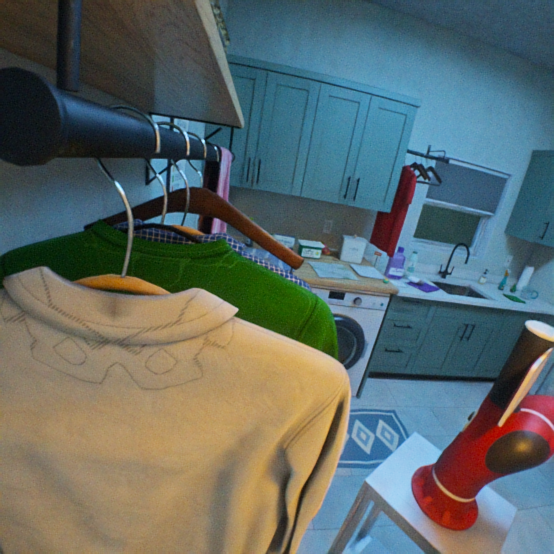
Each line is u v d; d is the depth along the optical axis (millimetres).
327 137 2026
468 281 2916
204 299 244
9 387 261
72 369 253
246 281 343
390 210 2254
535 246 2922
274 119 1954
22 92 98
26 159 107
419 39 2138
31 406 269
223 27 539
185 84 463
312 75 1854
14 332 227
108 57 355
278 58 2122
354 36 2103
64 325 226
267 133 1976
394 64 2197
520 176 2623
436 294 2336
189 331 243
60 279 224
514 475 1806
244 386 283
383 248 2427
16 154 106
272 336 273
